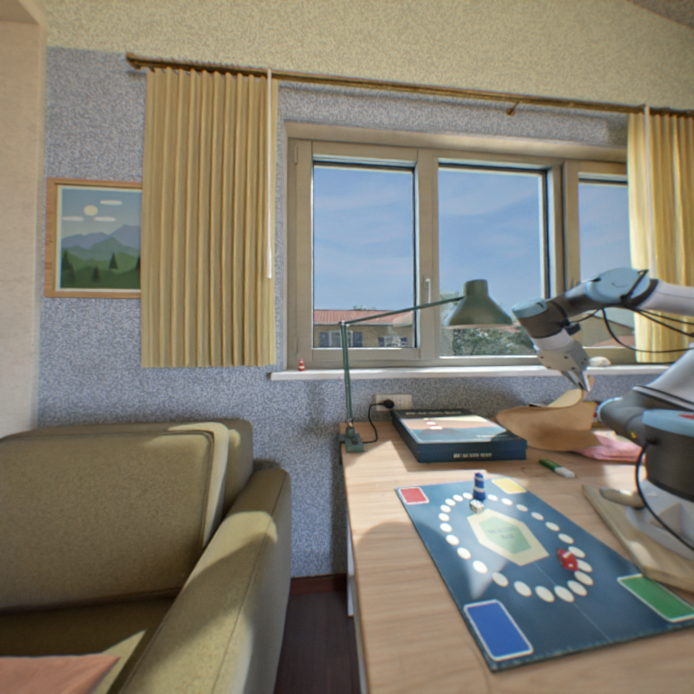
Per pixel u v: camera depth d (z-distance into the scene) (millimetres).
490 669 197
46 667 332
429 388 866
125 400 772
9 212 736
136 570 463
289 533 662
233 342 765
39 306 752
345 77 799
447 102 898
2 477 476
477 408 881
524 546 314
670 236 900
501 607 242
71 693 313
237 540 467
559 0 951
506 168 1030
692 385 370
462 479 473
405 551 310
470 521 358
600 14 967
